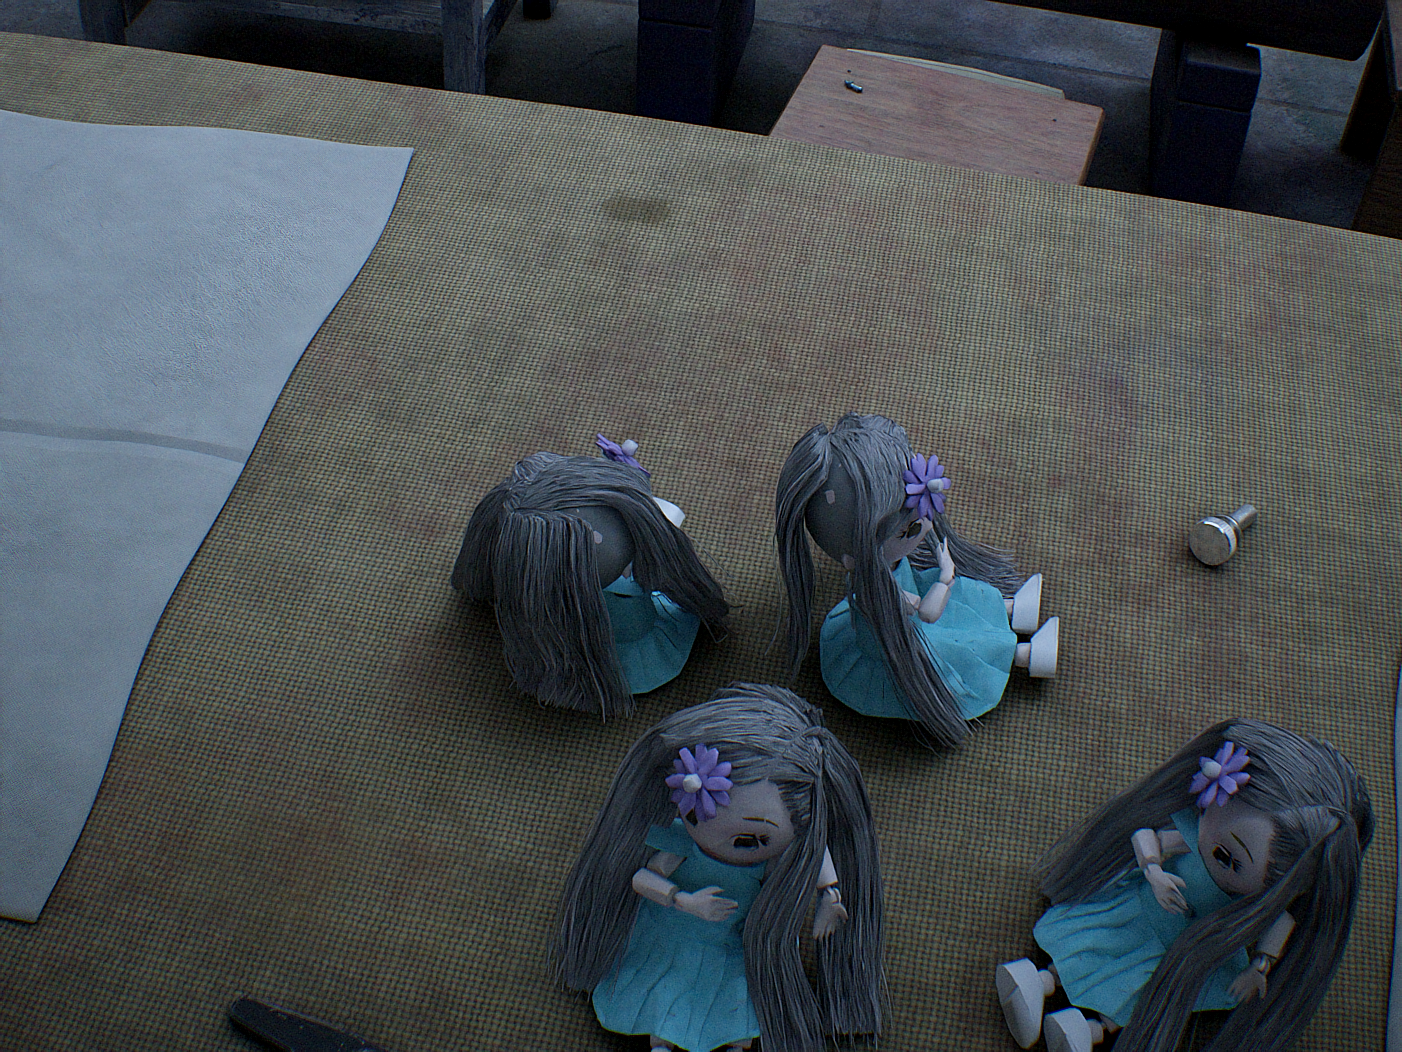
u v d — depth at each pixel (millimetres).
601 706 678
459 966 604
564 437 798
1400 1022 595
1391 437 822
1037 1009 581
